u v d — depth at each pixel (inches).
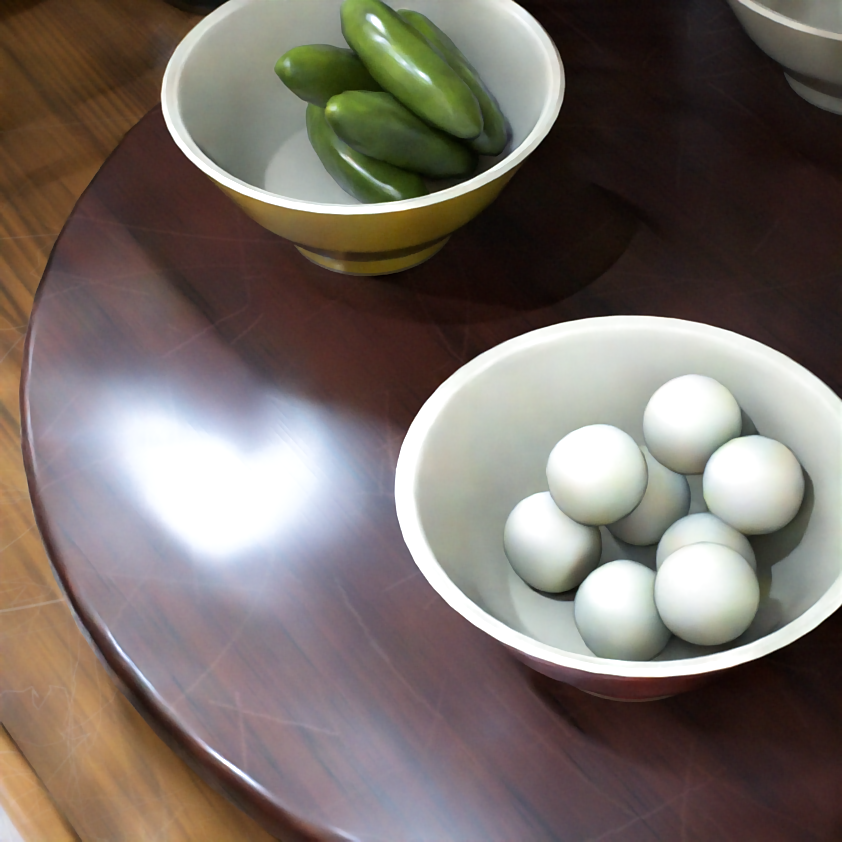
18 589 22.23
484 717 19.03
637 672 17.07
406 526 18.13
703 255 22.95
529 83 22.60
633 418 19.94
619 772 18.61
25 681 21.43
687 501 19.28
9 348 24.60
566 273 22.83
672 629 18.04
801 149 24.06
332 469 21.06
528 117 22.35
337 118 21.47
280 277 22.92
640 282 22.70
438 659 19.47
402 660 19.48
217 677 19.41
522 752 18.77
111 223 23.57
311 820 18.42
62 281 22.97
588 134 24.35
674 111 24.58
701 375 19.23
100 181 24.05
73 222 23.60
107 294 22.82
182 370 22.03
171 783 20.57
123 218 23.62
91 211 23.72
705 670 17.08
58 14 28.83
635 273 22.80
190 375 21.98
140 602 20.02
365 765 18.73
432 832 18.26
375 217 20.95
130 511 20.77
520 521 18.90
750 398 19.52
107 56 28.19
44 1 29.04
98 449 21.33
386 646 19.59
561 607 19.10
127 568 20.29
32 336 22.47
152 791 20.52
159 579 20.19
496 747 18.82
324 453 21.20
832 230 23.15
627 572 18.37
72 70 28.01
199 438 21.39
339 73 22.24
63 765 20.75
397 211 20.89
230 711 19.16
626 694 17.92
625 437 18.68
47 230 25.93
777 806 18.33
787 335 22.11
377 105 21.67
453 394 19.21
